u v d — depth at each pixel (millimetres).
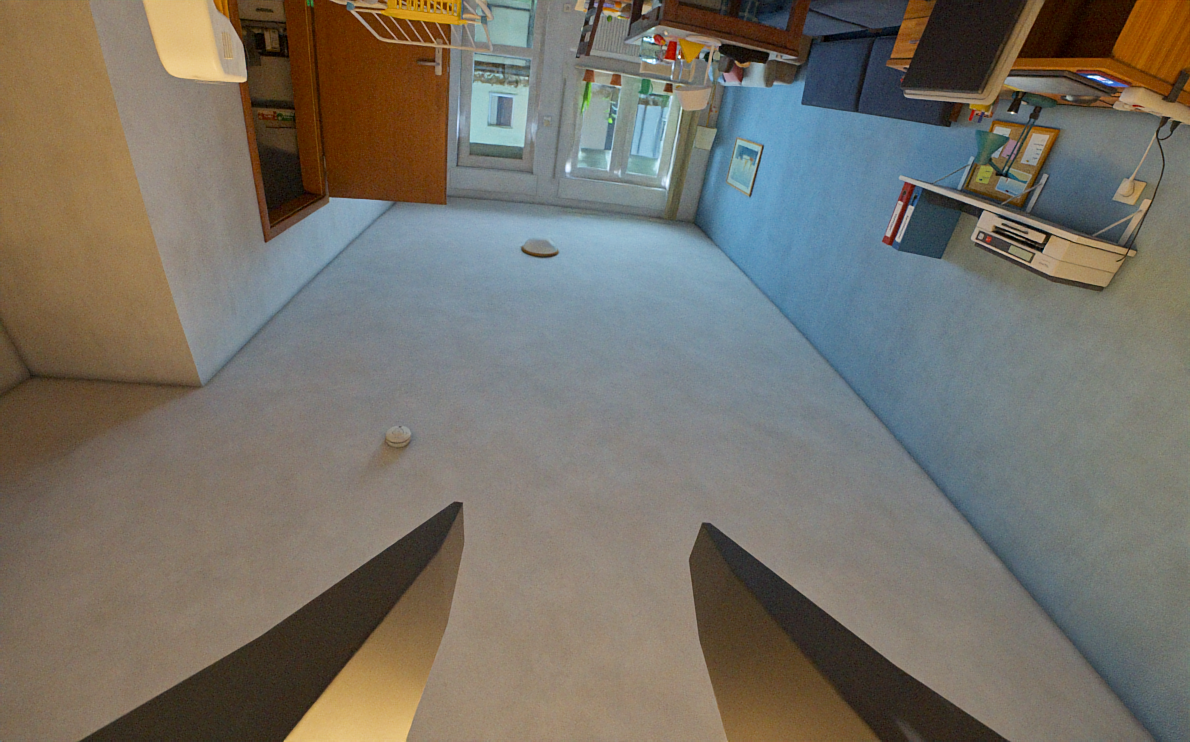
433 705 1137
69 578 1186
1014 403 1859
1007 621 1585
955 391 2172
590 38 2614
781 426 2488
